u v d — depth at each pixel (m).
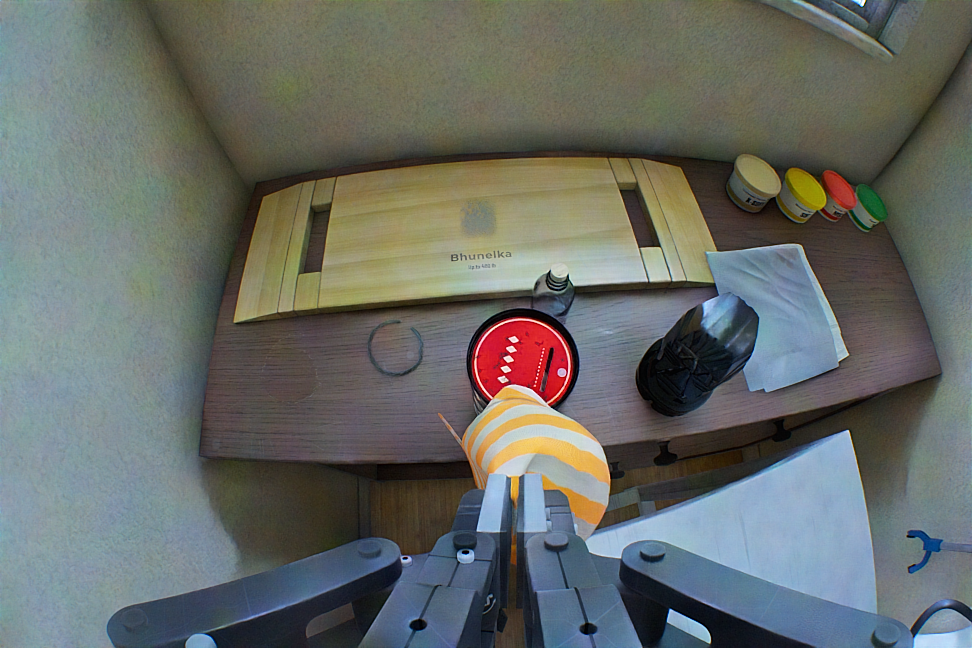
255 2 0.291
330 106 0.449
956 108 0.266
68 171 0.203
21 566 0.118
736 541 0.309
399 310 0.440
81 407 0.232
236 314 0.436
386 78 0.424
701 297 0.445
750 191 0.469
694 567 0.060
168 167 0.356
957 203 0.333
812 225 0.499
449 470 1.053
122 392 0.291
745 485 0.329
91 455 0.236
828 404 0.389
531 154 0.534
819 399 0.392
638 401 0.398
